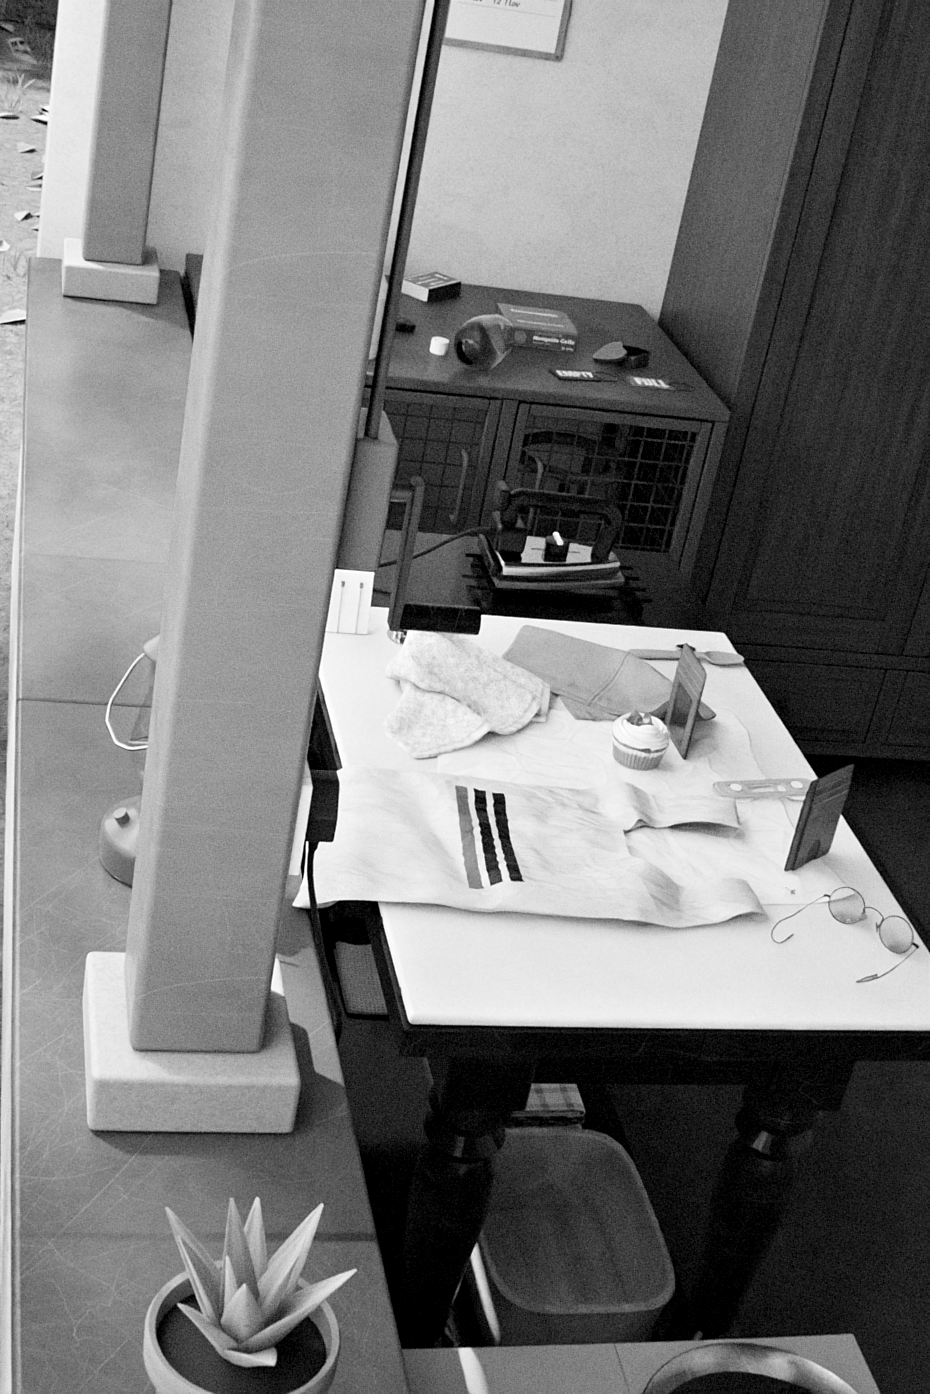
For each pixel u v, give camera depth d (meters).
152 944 1.506
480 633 2.439
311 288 1.273
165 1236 1.465
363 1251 1.489
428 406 3.866
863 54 3.160
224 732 1.425
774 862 2.071
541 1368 1.755
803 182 3.252
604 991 1.814
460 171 3.642
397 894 1.878
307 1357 1.257
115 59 3.225
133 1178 1.514
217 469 1.323
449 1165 1.949
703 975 1.864
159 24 3.211
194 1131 1.569
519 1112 2.510
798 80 3.216
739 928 1.948
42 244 3.560
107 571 2.455
